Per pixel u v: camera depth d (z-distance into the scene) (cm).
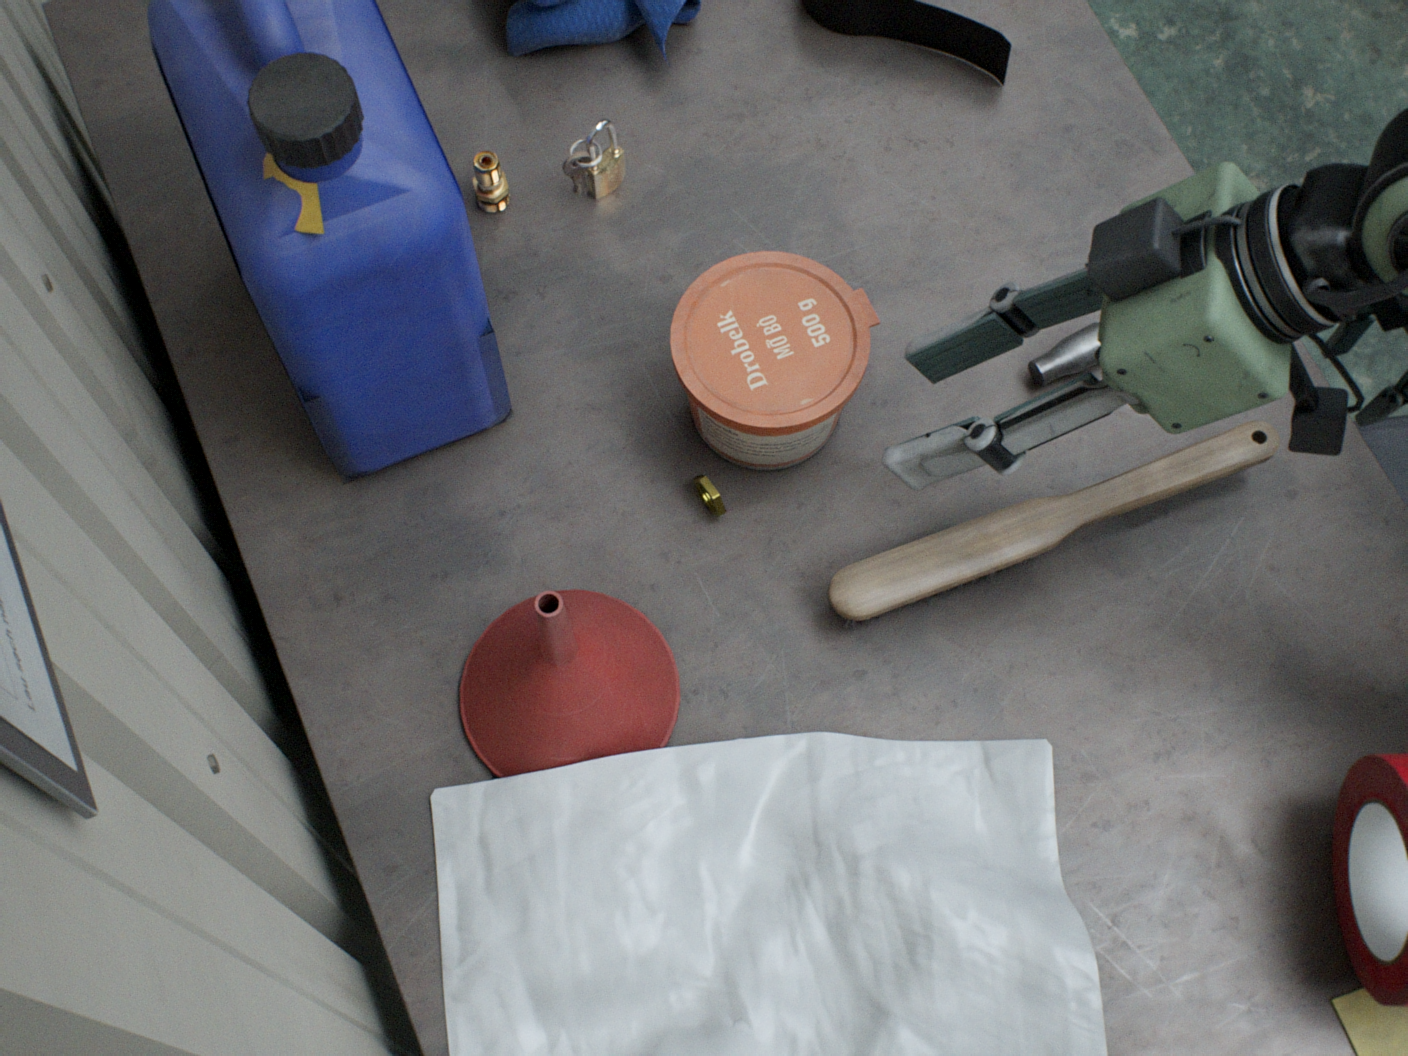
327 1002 78.7
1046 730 94.2
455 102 109.2
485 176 102.9
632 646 92.0
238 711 87.4
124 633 66.3
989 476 99.8
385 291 82.8
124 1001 46.1
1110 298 75.5
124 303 108.8
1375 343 198.7
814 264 95.4
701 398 92.4
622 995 88.1
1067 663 95.6
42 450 65.9
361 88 80.1
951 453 82.5
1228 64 212.9
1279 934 90.2
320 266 79.4
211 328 103.3
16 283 76.3
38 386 69.2
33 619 49.3
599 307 103.8
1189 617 96.6
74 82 109.8
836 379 93.0
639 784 89.7
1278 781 93.2
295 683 95.2
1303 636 96.2
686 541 98.3
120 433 90.3
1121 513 96.0
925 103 109.2
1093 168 107.4
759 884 90.7
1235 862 91.6
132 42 110.9
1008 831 92.0
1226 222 72.3
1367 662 95.6
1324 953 89.8
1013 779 92.6
